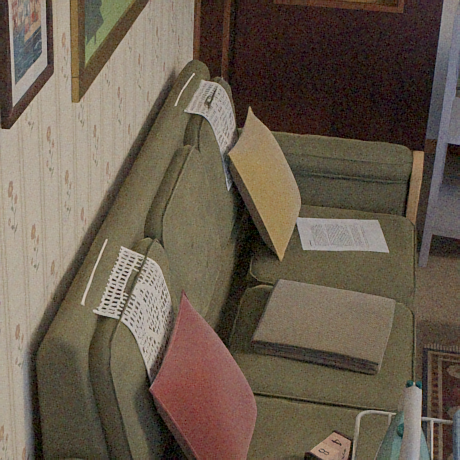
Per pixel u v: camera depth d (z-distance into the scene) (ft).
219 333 11.197
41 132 7.479
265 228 11.411
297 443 9.028
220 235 11.219
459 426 6.733
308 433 9.132
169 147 10.346
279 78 16.478
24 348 7.775
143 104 10.834
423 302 13.379
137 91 10.466
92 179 9.119
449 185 14.687
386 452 6.263
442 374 12.100
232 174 11.310
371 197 12.495
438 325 12.950
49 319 8.347
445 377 12.051
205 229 10.199
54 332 7.745
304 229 12.028
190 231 9.744
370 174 12.291
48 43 7.190
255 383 9.814
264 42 16.236
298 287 10.698
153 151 10.143
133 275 8.528
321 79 16.317
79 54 7.947
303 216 12.270
